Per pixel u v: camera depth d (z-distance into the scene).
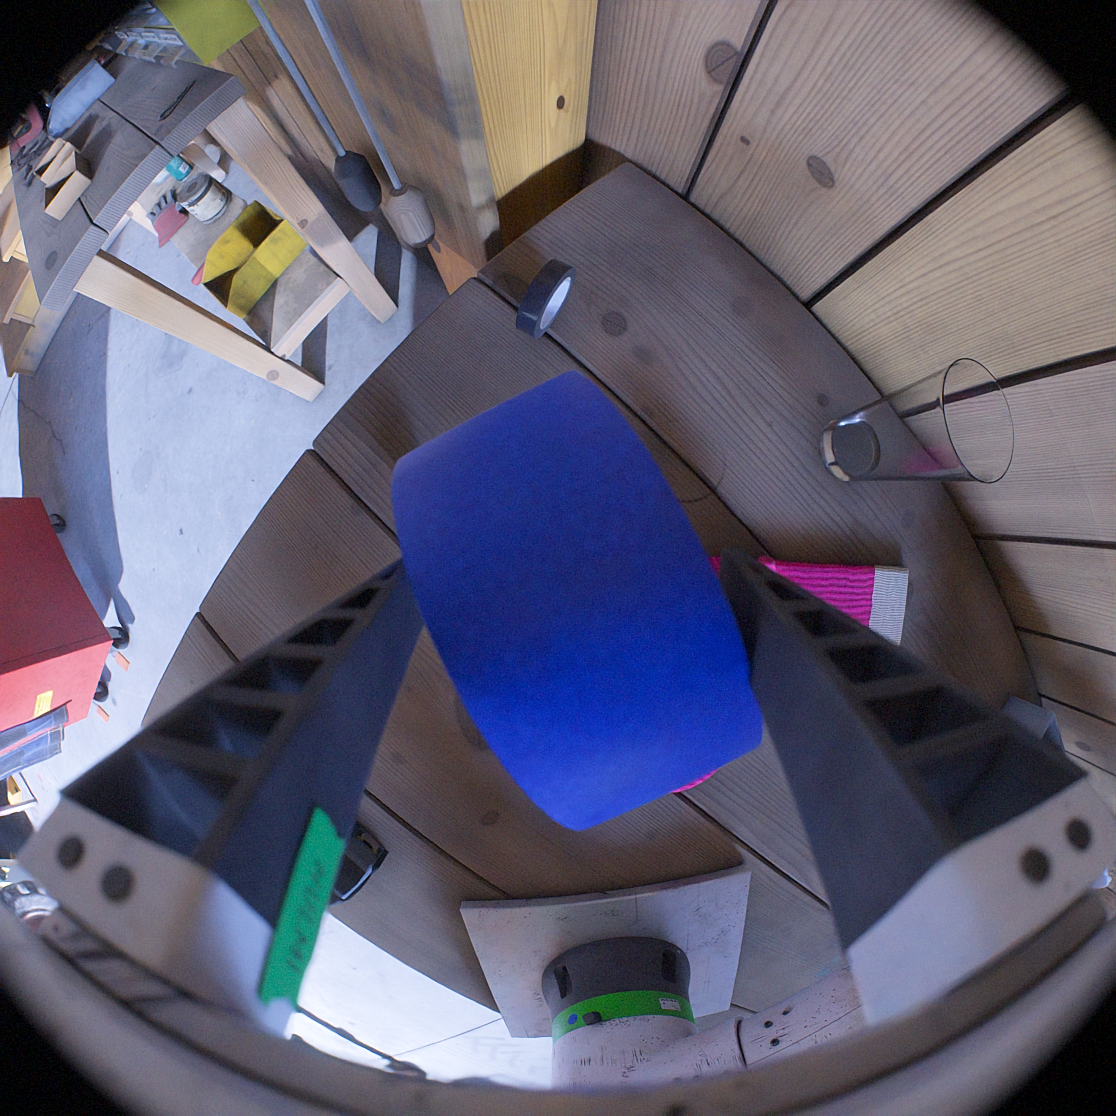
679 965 0.337
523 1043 1.384
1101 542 0.190
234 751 0.056
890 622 0.345
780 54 0.134
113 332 1.110
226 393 1.151
